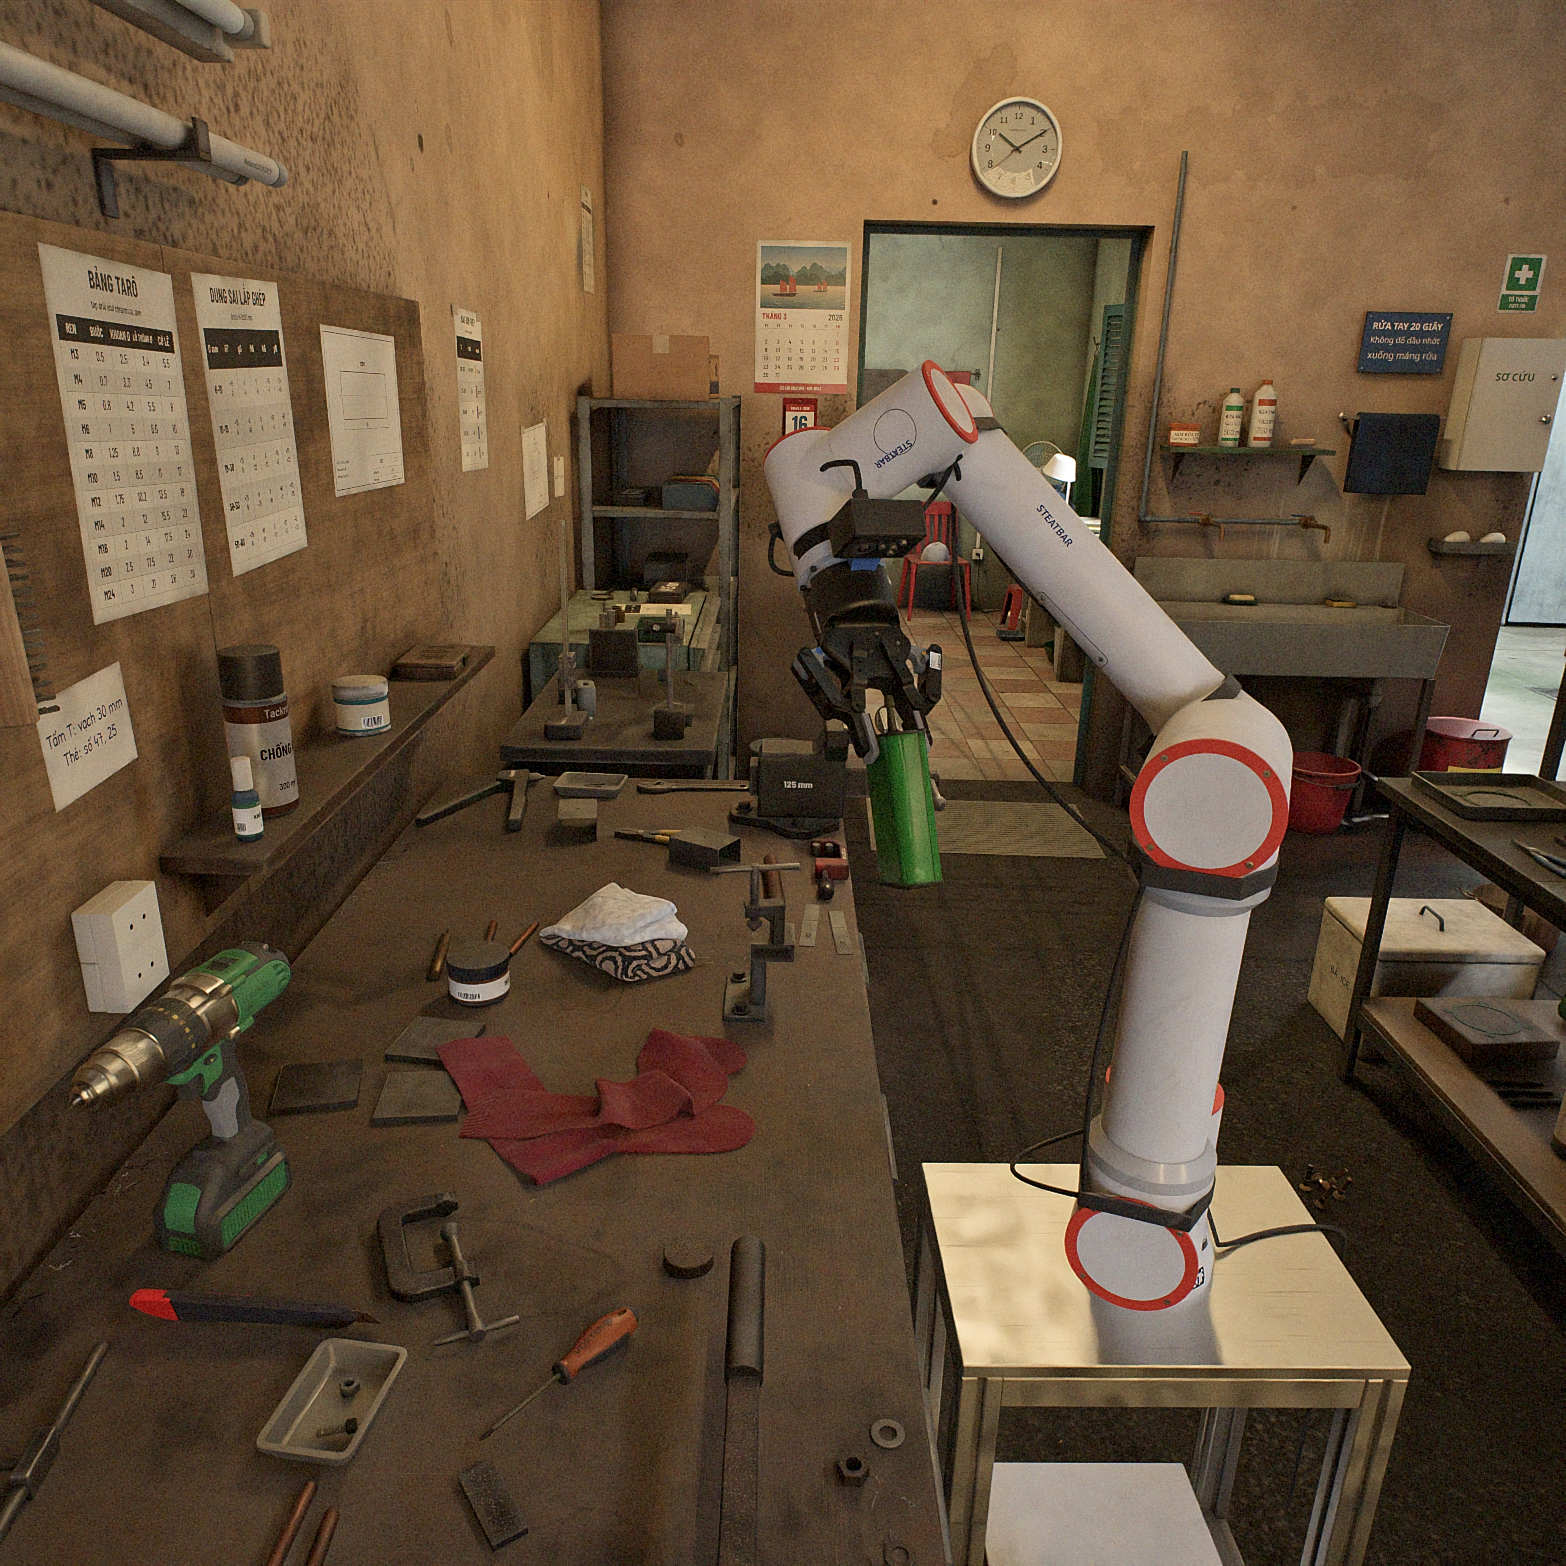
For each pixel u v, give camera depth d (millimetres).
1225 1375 1143
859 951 1529
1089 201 4035
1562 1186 2123
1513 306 4133
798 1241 1011
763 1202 1058
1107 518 4529
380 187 1791
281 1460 798
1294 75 3908
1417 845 4319
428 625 1969
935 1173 1409
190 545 1165
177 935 1156
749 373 4224
